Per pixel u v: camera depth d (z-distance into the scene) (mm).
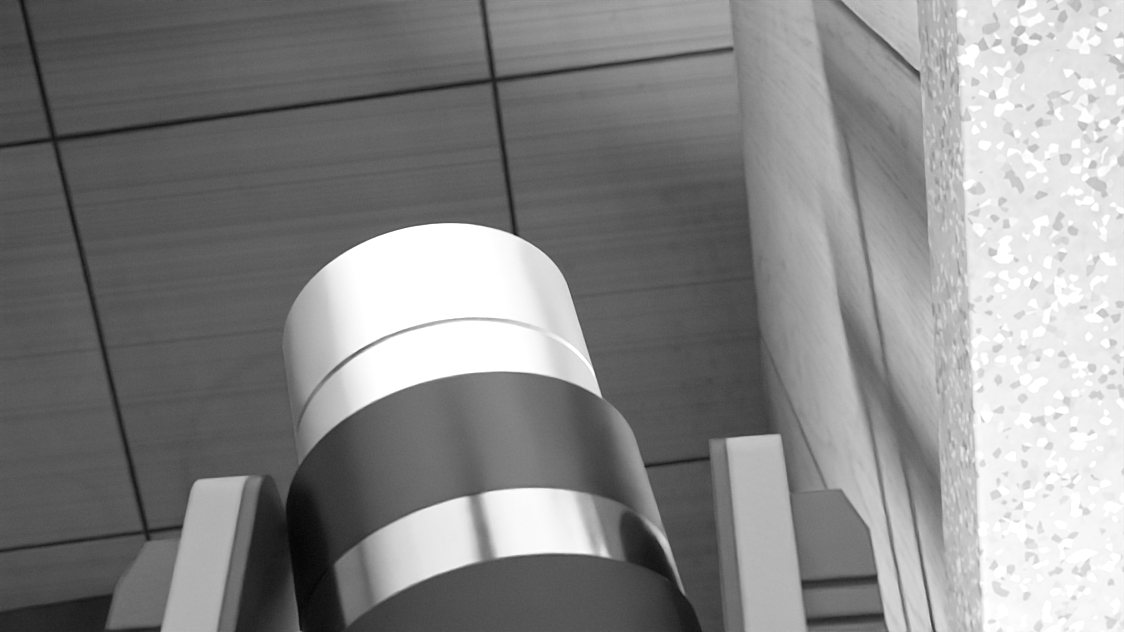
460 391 158
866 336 779
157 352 1362
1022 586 430
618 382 1384
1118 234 398
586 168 1321
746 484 154
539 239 1340
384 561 149
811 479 1033
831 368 896
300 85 1290
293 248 1335
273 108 1298
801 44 854
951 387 434
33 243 1327
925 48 414
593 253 1345
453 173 1318
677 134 1314
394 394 159
